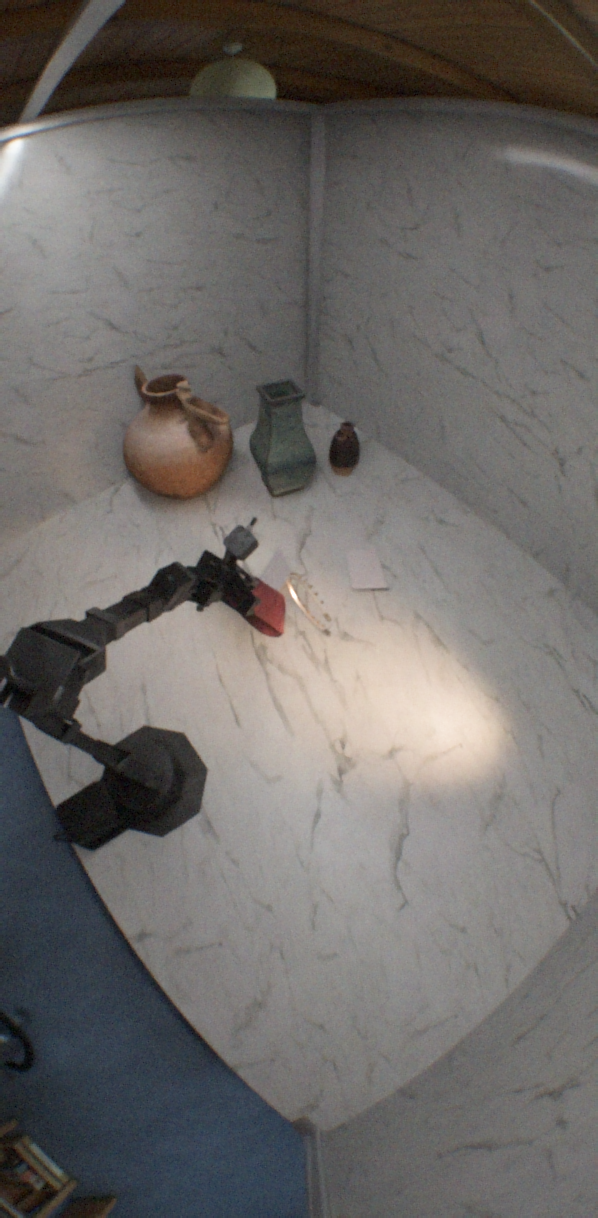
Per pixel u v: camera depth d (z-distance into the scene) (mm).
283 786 701
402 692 810
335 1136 281
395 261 834
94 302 755
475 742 746
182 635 876
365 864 620
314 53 912
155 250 748
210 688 808
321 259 1002
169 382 934
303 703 795
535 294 630
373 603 933
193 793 678
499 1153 127
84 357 839
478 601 940
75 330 775
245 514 1090
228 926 551
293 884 599
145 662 836
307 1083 373
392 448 1258
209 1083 737
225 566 709
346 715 782
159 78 924
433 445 1113
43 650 360
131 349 907
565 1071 208
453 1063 358
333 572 982
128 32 475
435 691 811
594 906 507
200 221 751
